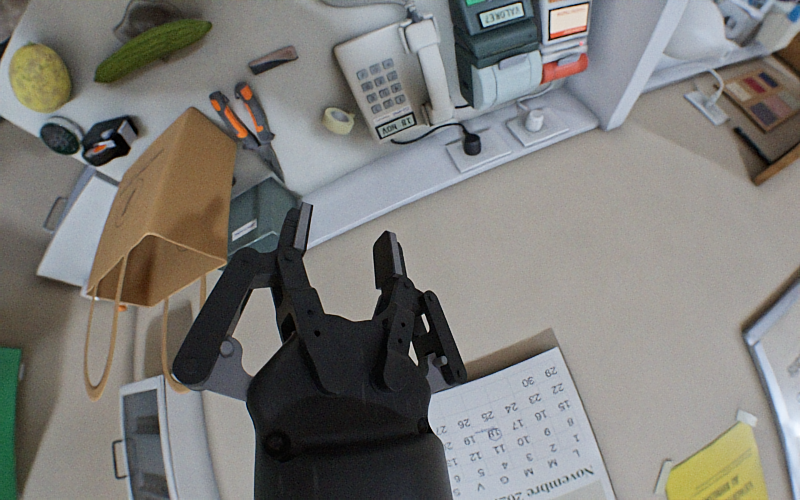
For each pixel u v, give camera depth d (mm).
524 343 347
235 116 336
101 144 211
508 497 253
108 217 266
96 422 408
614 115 379
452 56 363
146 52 181
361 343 102
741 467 146
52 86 132
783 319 186
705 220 302
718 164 318
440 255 440
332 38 287
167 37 180
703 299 267
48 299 406
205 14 198
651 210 346
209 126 317
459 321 389
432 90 336
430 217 473
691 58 261
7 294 292
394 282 143
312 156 473
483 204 451
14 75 91
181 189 238
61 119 186
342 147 479
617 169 392
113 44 168
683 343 260
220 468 394
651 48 241
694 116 366
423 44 286
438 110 370
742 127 312
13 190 343
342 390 77
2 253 297
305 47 286
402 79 348
